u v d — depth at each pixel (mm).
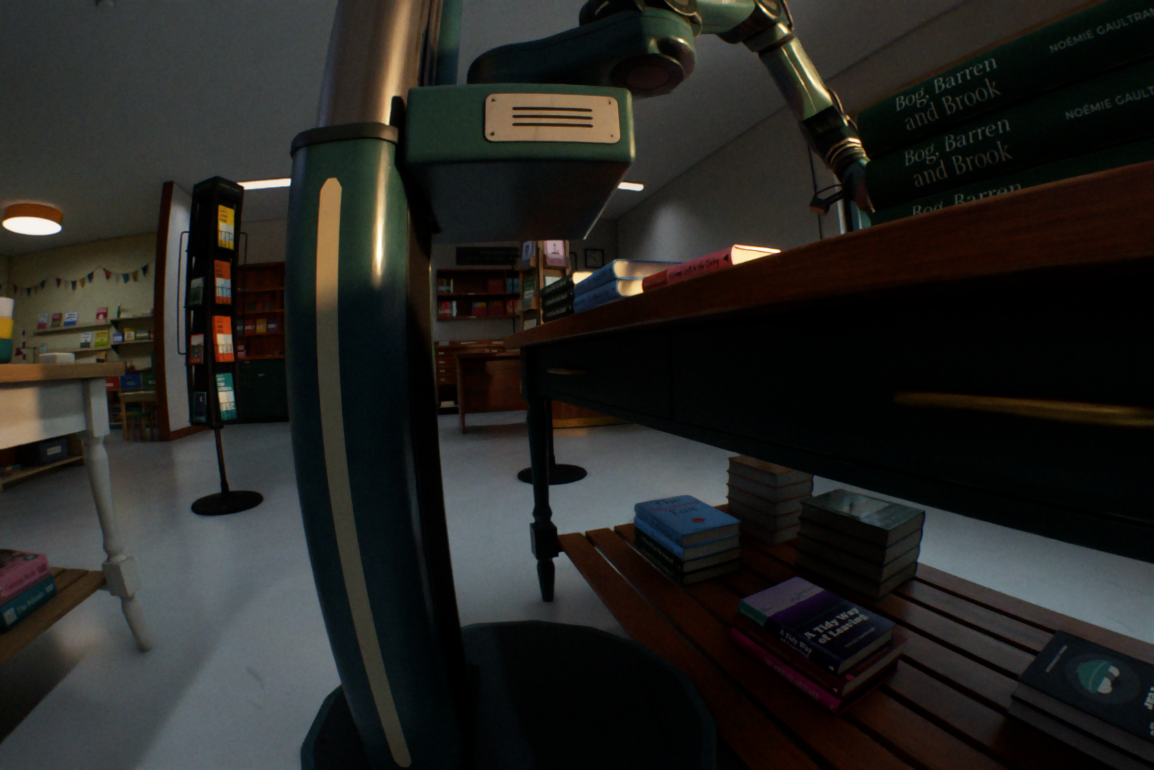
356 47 316
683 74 370
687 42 340
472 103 335
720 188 4344
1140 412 84
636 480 2454
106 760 365
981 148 178
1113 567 741
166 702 570
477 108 336
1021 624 504
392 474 337
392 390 340
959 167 196
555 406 4309
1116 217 78
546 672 572
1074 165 130
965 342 185
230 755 500
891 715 424
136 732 460
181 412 3878
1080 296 124
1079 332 126
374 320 326
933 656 513
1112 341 111
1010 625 514
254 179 3964
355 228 315
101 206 3420
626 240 6636
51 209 2910
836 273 205
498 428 4483
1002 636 497
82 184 2813
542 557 1171
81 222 3604
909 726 394
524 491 2318
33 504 1393
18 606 407
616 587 910
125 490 1904
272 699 680
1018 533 1147
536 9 2197
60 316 4116
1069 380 132
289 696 702
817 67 2647
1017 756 274
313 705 692
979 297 189
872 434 248
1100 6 86
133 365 4550
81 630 676
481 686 536
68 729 378
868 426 251
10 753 243
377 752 331
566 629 688
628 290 712
